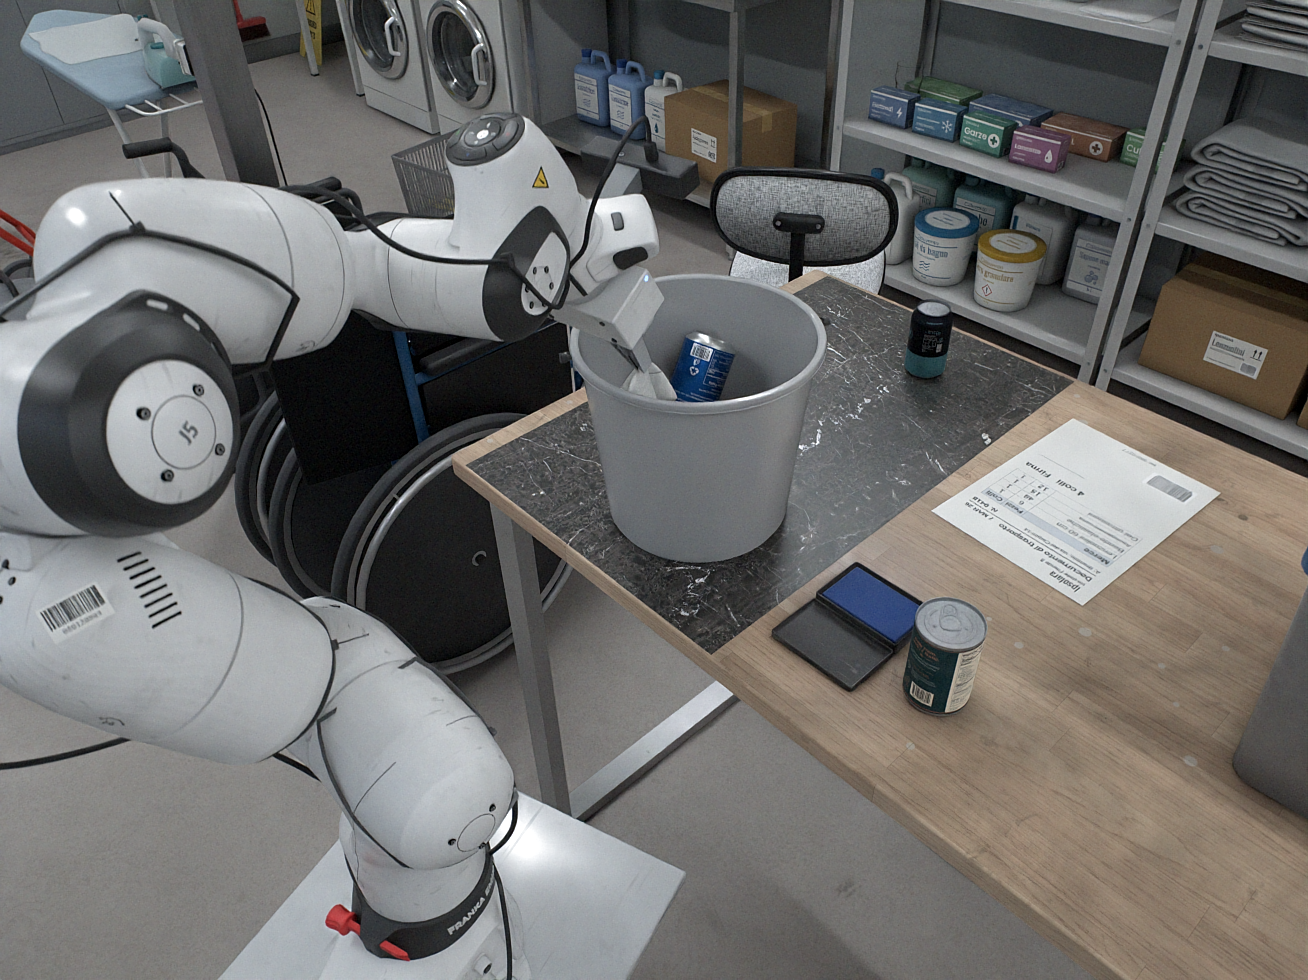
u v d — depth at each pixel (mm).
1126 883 854
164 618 534
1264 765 897
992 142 2893
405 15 4415
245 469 2063
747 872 1818
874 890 1784
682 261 3670
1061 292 3176
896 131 3086
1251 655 1043
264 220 584
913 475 1286
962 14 3175
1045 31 3005
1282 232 2427
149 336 473
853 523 1219
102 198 523
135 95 2584
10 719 2132
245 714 586
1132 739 967
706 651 1069
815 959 1692
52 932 1763
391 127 4841
